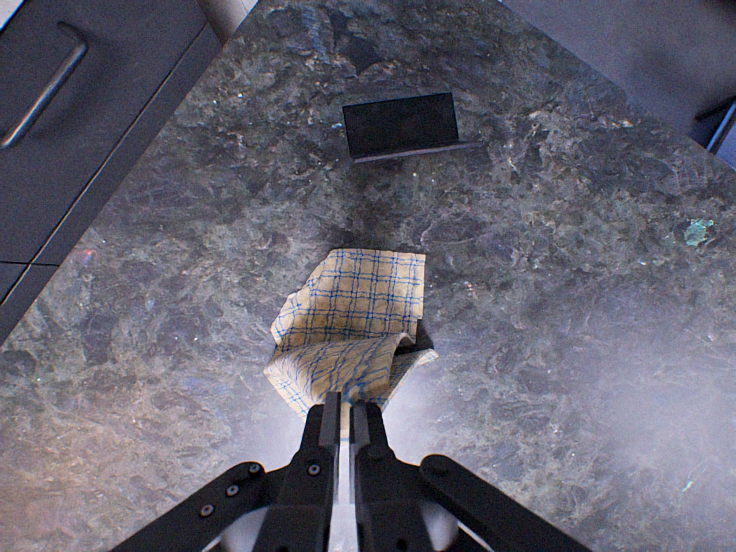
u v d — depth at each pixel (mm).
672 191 408
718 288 407
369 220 386
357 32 393
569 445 390
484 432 385
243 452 369
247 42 386
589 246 400
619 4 1263
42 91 328
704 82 1271
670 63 1265
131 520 360
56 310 364
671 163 409
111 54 394
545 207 399
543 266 396
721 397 402
